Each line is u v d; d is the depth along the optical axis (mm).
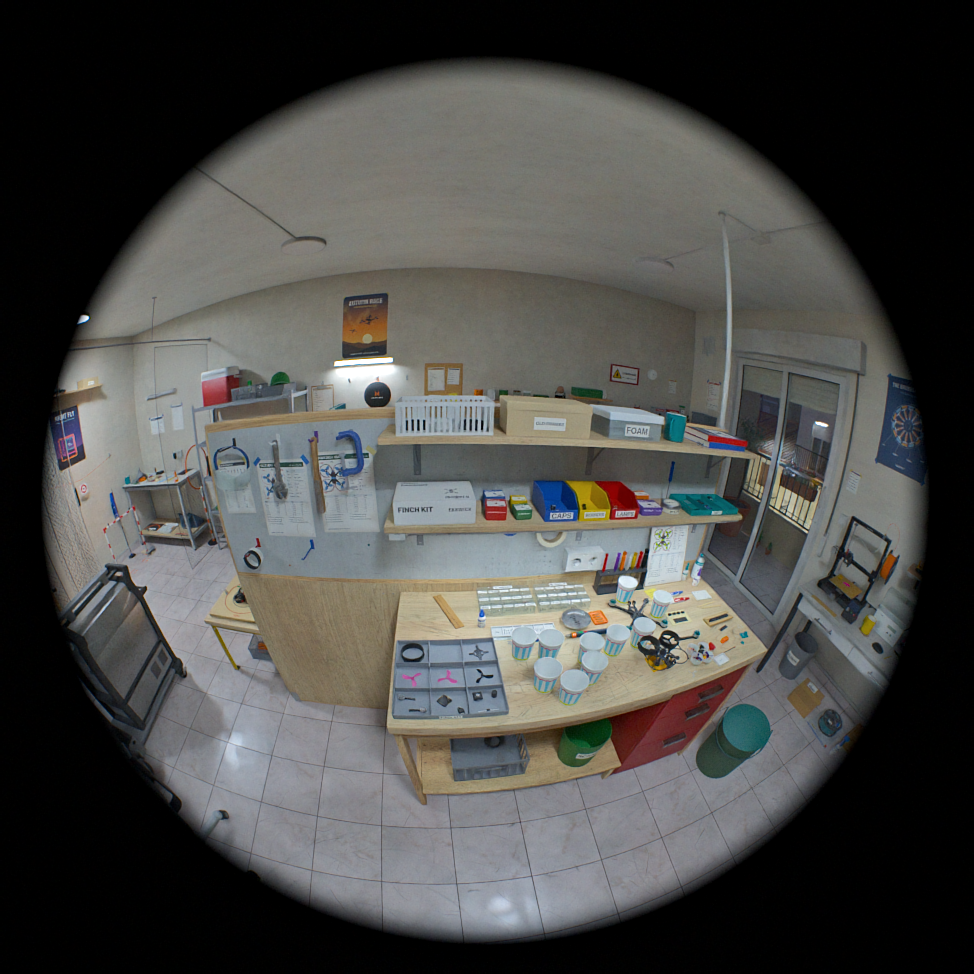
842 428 1392
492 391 2951
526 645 966
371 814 999
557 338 2965
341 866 696
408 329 2792
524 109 510
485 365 3001
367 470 1119
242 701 1421
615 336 2997
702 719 1093
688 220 1046
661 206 1001
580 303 2845
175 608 1958
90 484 1790
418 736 817
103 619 818
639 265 1882
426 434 915
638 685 883
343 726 1463
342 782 1135
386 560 1255
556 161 822
